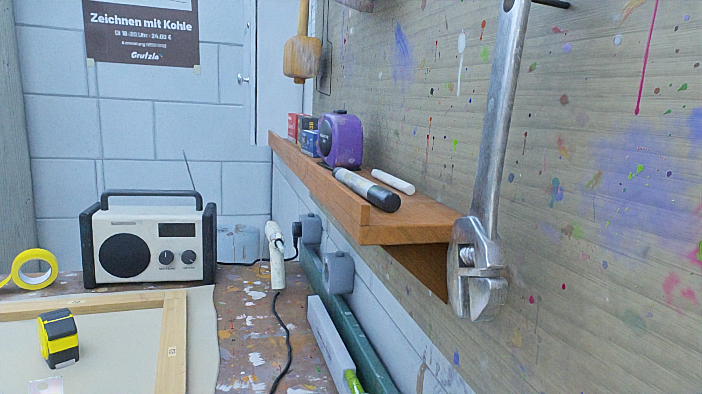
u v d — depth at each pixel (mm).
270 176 2155
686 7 210
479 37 371
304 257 1183
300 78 896
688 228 209
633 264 236
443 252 413
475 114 377
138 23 1879
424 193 471
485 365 366
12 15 1751
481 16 368
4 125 1666
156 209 1076
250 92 1304
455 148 409
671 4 217
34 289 1015
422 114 475
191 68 1966
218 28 1959
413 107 496
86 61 1866
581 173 268
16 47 1777
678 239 213
